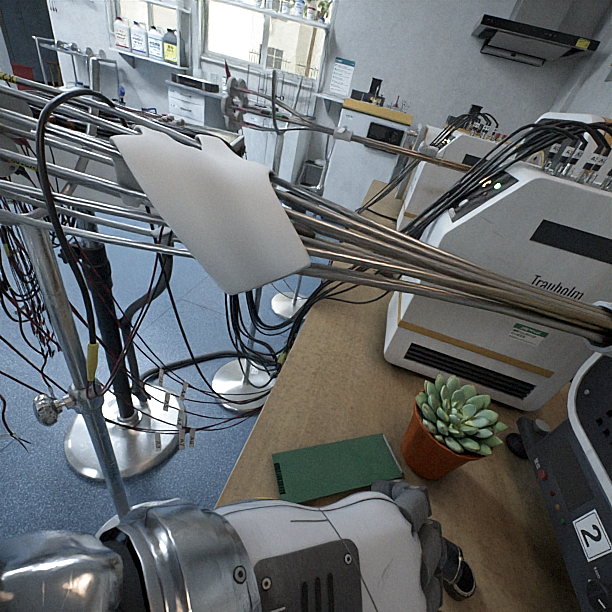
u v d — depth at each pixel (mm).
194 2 3287
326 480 390
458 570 317
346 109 2779
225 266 205
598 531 319
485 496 432
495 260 441
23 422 1114
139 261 2049
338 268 236
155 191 188
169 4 3136
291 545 104
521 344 498
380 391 544
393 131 2750
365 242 207
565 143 626
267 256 197
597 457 343
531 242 417
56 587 61
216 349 1585
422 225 536
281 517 111
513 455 497
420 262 209
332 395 514
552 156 450
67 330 373
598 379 375
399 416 510
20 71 4504
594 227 390
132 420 1124
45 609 60
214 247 198
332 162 3039
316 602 98
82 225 693
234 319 933
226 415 1306
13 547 74
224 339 1653
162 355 1482
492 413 400
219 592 76
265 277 206
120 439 1094
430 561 135
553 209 391
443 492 423
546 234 413
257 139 3301
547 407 605
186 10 3253
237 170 206
